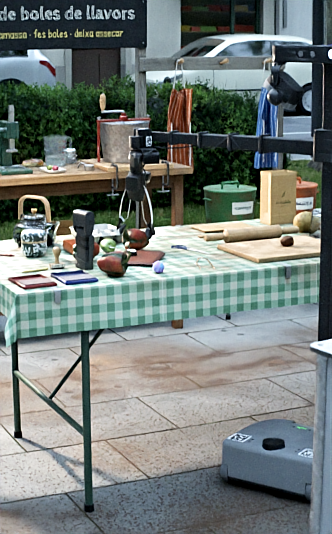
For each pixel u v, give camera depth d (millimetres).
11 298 3243
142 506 3508
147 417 4328
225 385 4715
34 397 4560
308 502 3526
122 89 8411
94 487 3656
